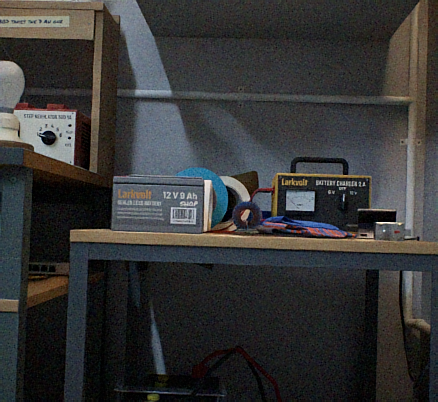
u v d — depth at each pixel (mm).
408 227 1540
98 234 980
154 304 1577
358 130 1573
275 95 1562
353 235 1051
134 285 1495
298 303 1563
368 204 1222
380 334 1553
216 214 1241
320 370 1556
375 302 1473
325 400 1553
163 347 1572
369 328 1471
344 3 1313
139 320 1577
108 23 1444
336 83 1579
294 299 1564
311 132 1577
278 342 1562
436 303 961
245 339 1565
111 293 1582
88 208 1591
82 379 977
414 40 1553
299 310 1563
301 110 1580
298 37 1561
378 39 1555
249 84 1587
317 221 1225
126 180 1026
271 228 1023
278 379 1559
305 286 1564
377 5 1318
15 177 943
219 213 1243
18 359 941
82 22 1384
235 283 1571
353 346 1555
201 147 1586
